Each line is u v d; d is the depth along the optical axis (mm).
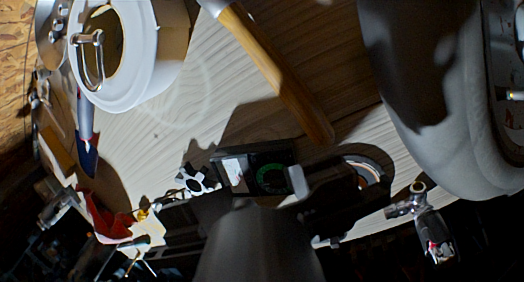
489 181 92
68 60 189
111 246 447
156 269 102
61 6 113
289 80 150
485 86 64
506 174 84
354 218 98
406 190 219
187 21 148
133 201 354
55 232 1317
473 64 59
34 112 261
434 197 217
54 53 163
